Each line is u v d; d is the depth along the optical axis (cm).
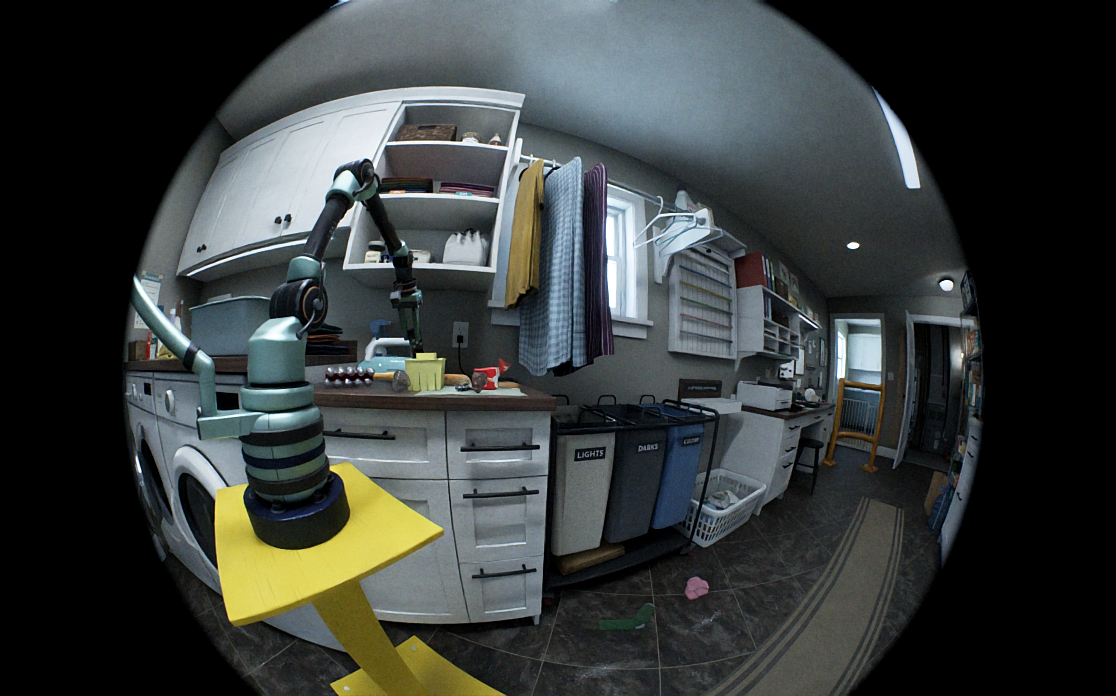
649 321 141.7
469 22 31.1
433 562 61.0
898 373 149.6
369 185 31.5
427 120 77.7
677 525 141.5
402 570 57.9
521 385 91.0
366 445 53.9
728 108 68.2
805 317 189.1
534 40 47.9
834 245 144.5
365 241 80.4
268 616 6.5
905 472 99.2
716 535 124.1
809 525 109.8
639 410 121.2
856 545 65.9
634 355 145.3
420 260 84.5
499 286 116.8
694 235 117.5
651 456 100.7
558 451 89.2
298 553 16.7
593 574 95.4
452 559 62.1
